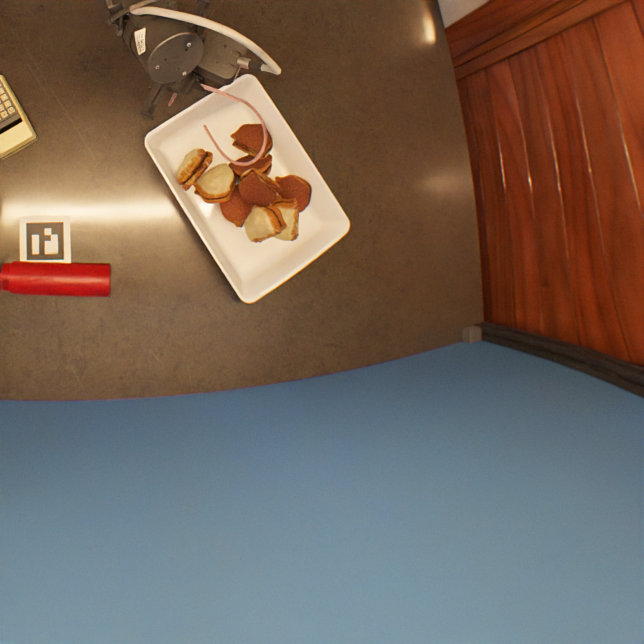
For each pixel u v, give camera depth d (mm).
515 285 916
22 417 644
